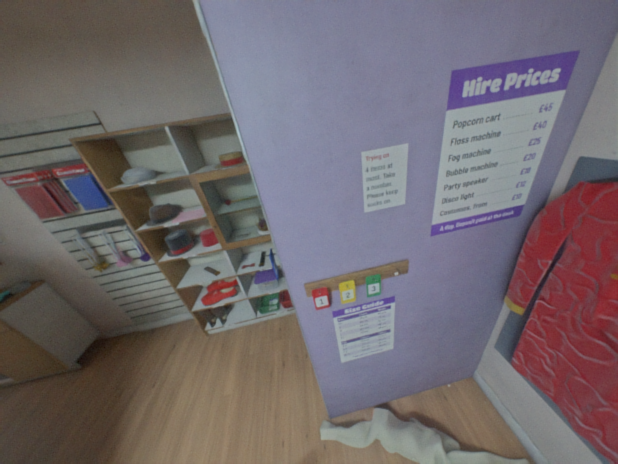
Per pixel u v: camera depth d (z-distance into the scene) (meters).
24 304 1.713
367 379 1.225
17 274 1.806
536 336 0.857
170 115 1.475
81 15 1.189
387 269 0.813
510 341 1.099
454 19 0.489
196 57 1.357
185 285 1.793
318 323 0.913
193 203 1.778
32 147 1.410
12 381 1.933
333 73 0.497
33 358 1.779
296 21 0.442
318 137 0.557
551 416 0.976
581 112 0.658
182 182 1.685
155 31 1.270
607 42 0.573
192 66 1.374
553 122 0.657
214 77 1.419
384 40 0.484
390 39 0.485
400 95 0.544
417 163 0.642
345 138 0.571
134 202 1.533
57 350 1.858
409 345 1.129
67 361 1.911
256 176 0.577
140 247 1.789
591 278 0.621
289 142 0.551
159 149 1.552
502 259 0.928
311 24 0.449
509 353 1.122
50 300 1.882
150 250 1.588
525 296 0.827
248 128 0.519
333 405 1.304
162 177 1.451
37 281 1.848
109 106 1.395
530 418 1.091
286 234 0.678
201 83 1.422
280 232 0.671
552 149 0.704
